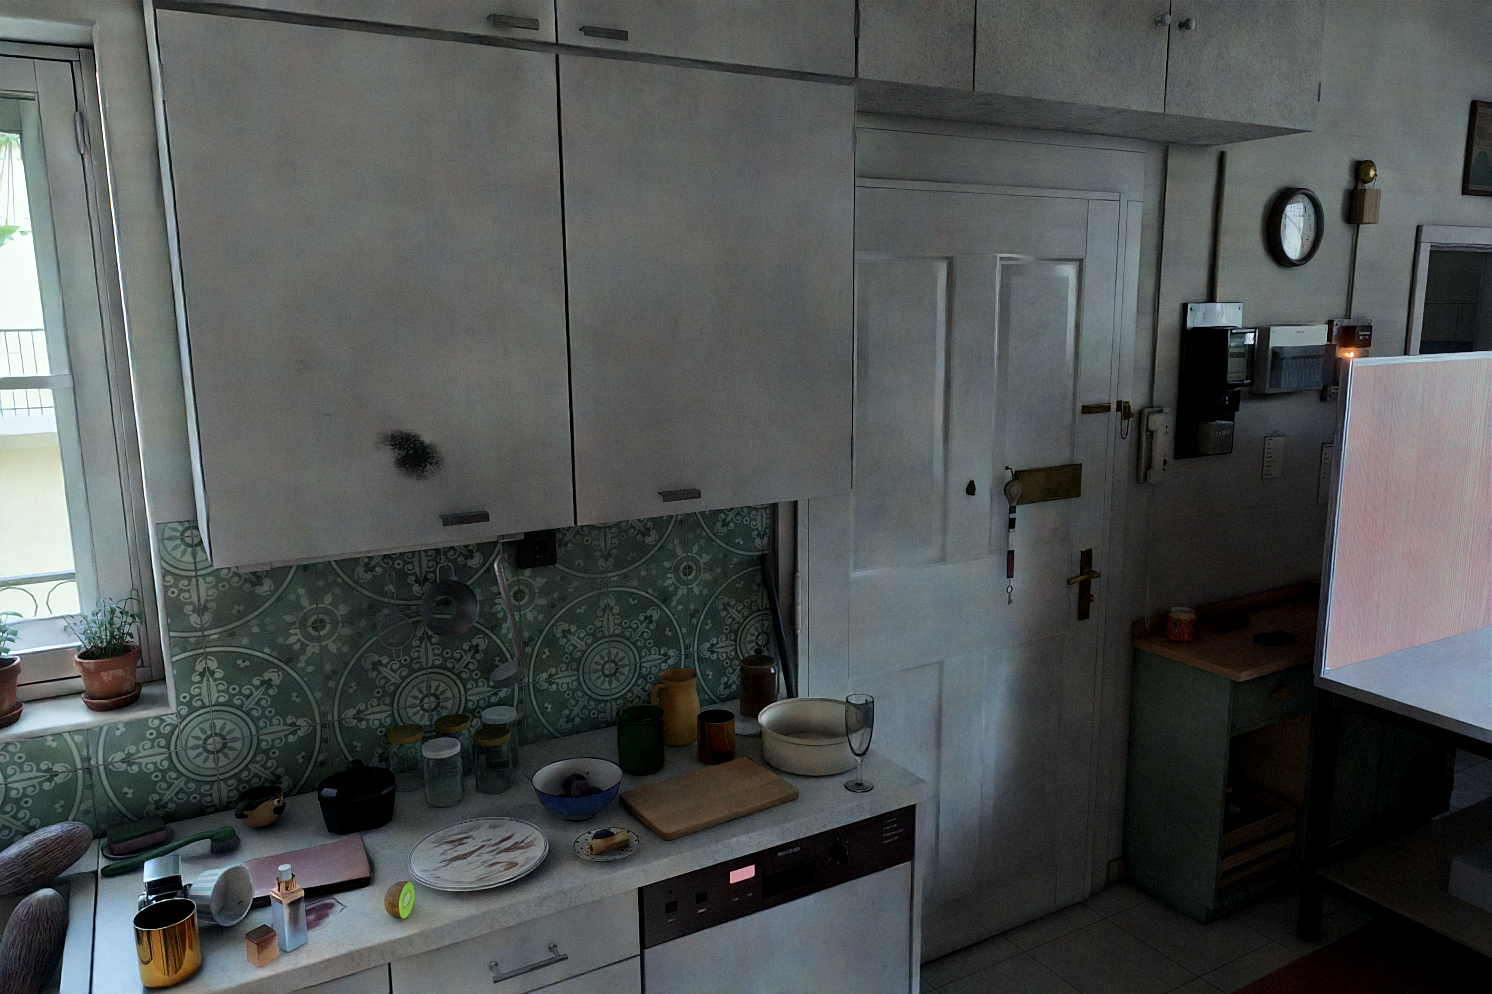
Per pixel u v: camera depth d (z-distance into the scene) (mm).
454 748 2022
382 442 1754
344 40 1634
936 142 2599
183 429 1898
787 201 2064
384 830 1943
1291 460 3545
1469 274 4502
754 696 2426
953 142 2625
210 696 1985
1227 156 3130
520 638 2275
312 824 1968
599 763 2064
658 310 1964
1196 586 3396
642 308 1947
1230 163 3171
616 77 1857
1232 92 2647
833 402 2190
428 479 1801
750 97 1991
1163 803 3245
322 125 1637
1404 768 3529
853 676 2705
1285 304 3403
